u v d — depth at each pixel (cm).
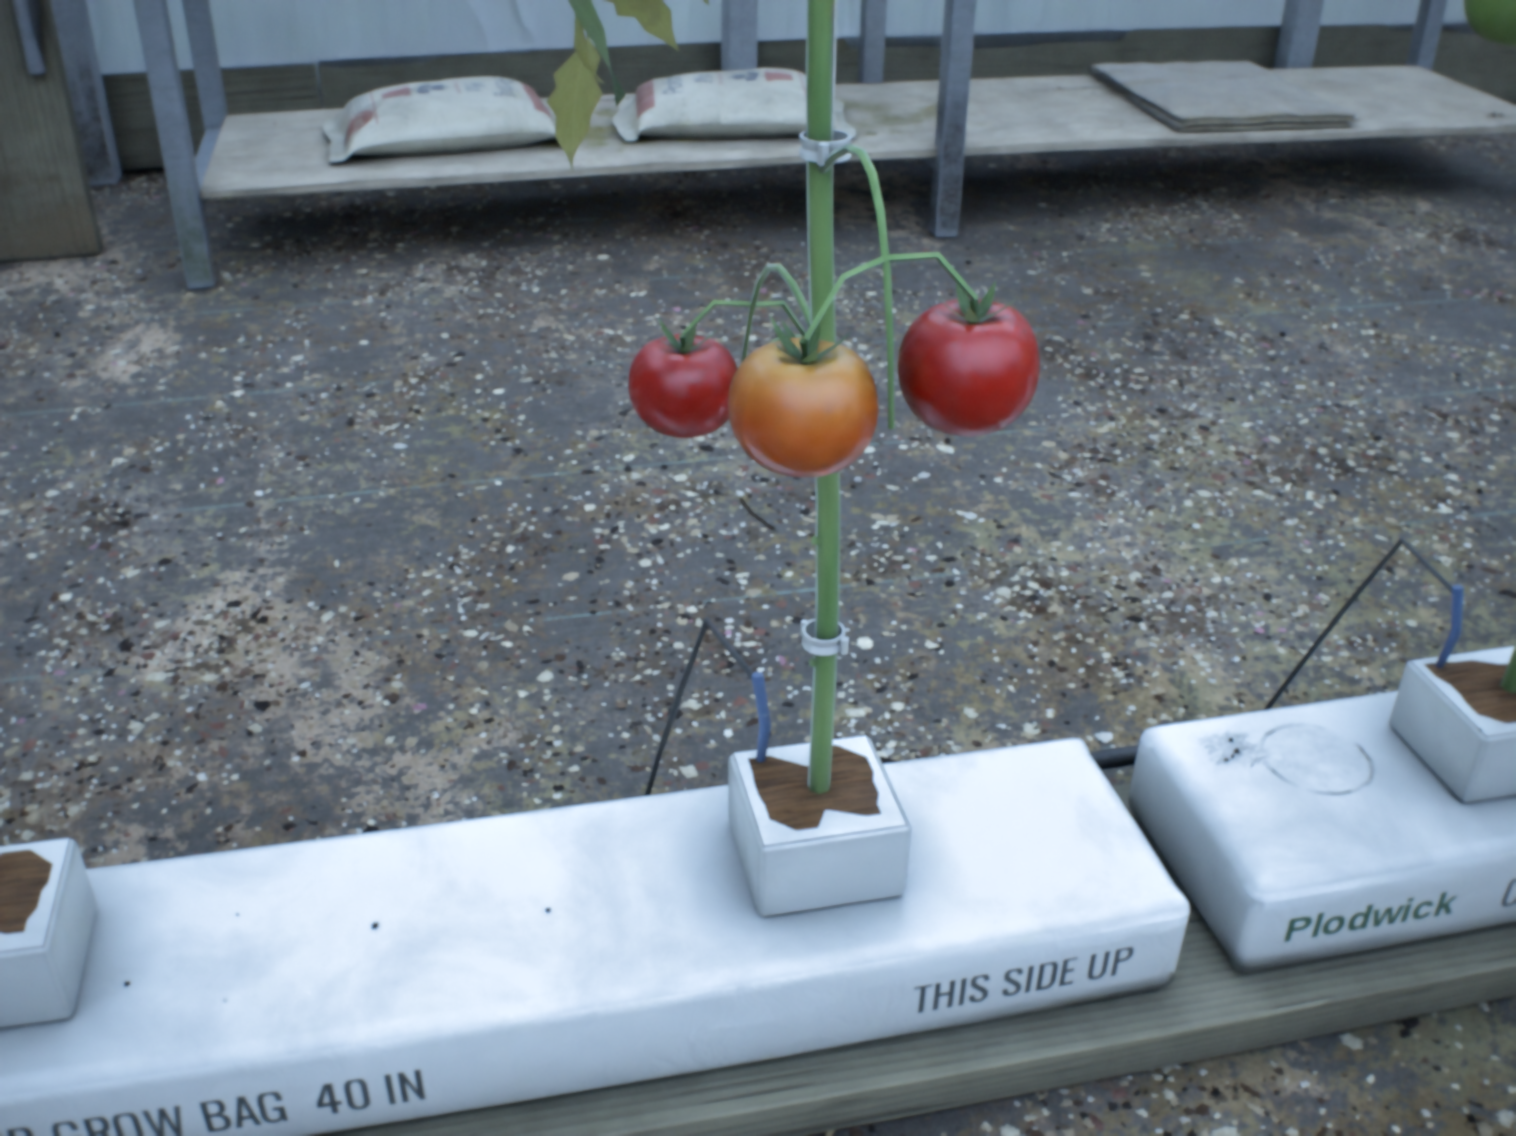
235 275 226.5
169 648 140.6
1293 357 203.4
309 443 177.8
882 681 137.4
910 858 98.7
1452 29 315.7
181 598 148.2
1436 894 100.4
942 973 93.0
